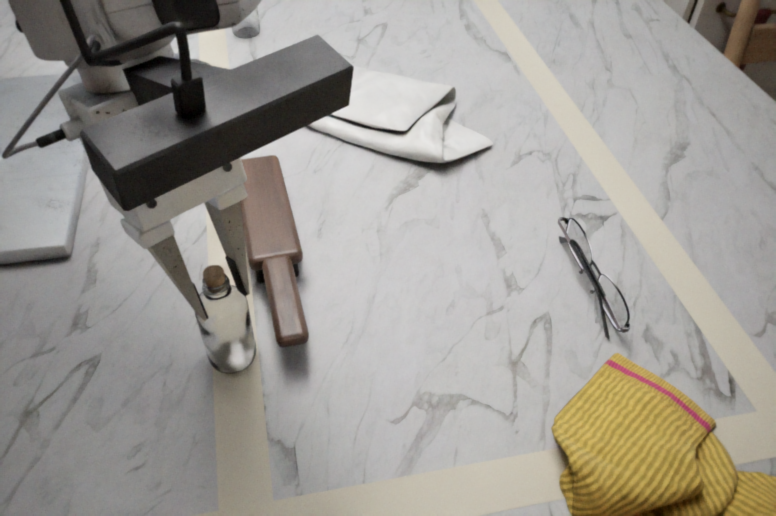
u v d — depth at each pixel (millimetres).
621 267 619
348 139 739
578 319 573
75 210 639
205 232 637
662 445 461
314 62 310
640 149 753
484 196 687
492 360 540
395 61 880
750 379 533
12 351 533
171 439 482
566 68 879
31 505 445
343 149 738
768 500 445
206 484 459
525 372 532
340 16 968
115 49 293
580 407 503
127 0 319
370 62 876
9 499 448
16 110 746
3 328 550
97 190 677
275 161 658
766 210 683
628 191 699
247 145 299
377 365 533
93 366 525
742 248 642
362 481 463
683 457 453
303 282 595
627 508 437
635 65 889
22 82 787
